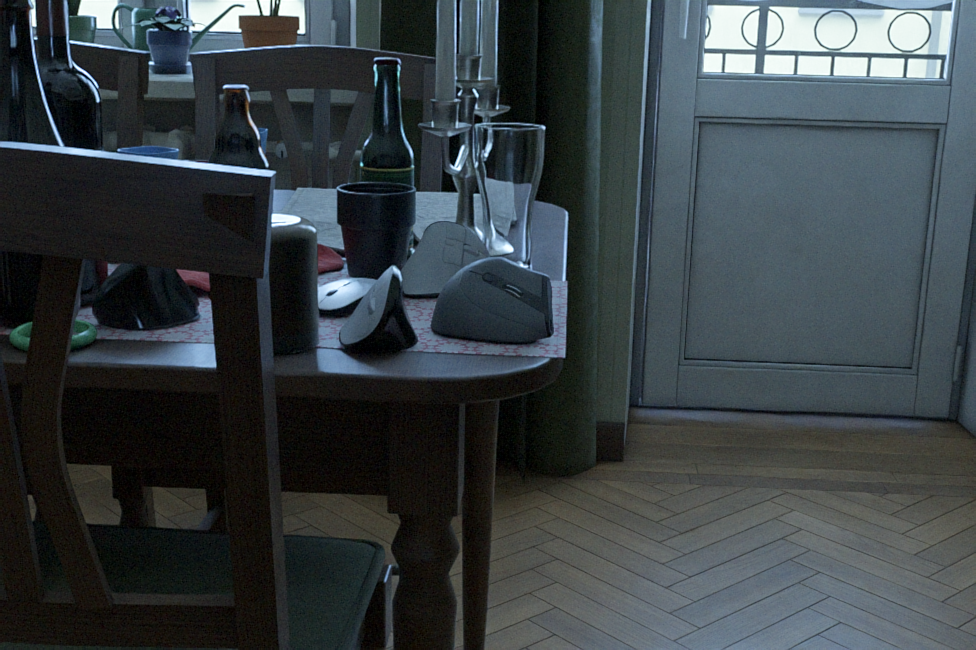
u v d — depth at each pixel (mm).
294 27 2936
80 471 2845
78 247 842
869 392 3301
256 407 897
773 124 3163
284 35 2924
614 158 2811
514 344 1153
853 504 2764
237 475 922
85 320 1199
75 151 836
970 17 3049
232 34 3186
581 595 2324
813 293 3265
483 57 1566
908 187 3180
